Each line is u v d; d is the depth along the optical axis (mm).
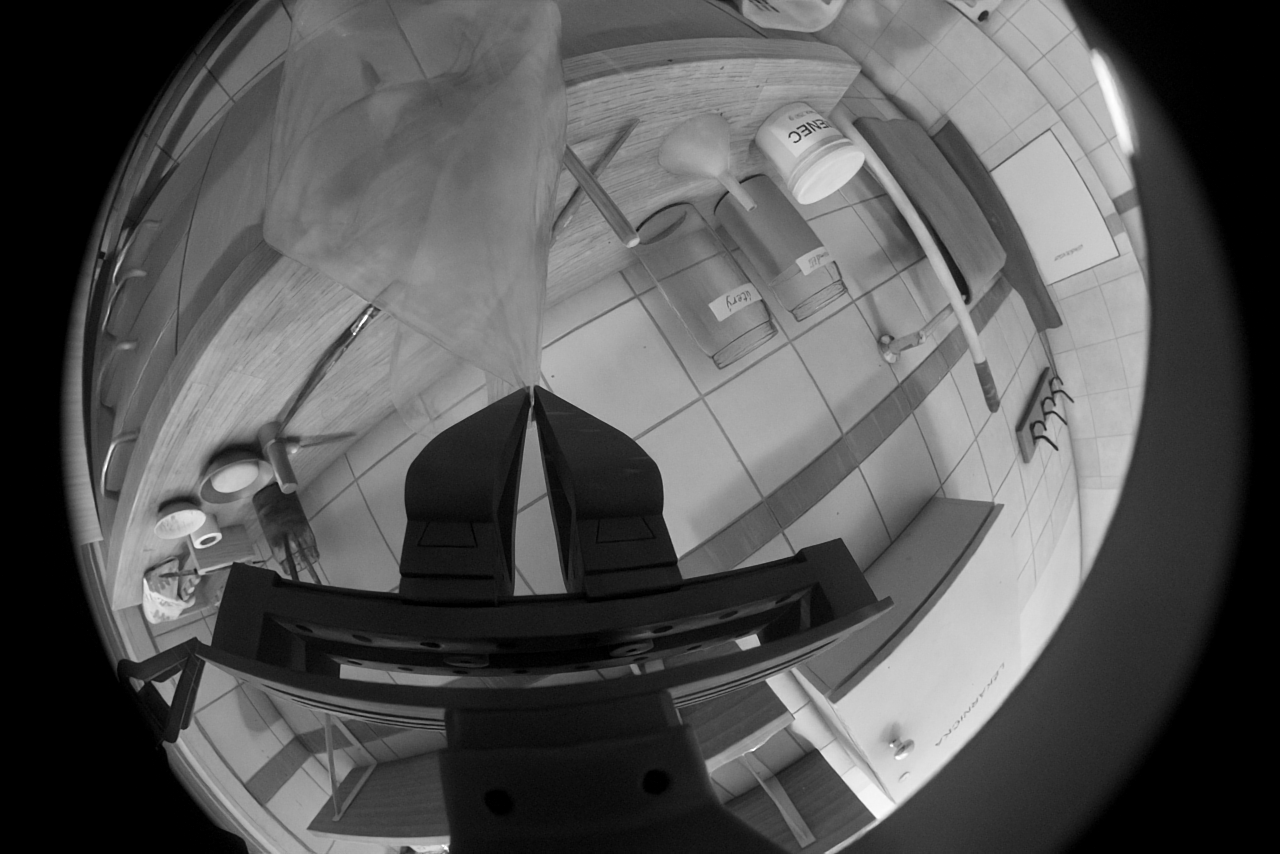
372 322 219
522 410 112
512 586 94
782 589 70
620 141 199
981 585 315
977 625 311
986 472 512
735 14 229
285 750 204
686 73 163
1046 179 366
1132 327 303
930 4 263
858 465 462
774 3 520
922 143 473
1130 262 243
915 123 469
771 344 456
